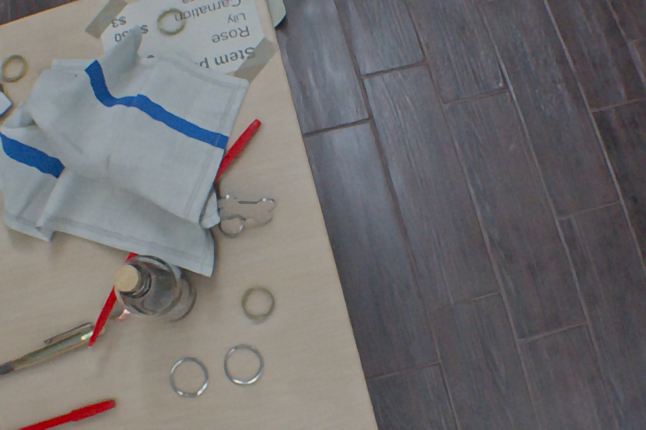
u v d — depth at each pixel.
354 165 1.437
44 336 0.458
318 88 1.484
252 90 0.494
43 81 0.442
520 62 1.477
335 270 0.461
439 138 1.443
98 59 0.451
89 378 0.450
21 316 0.462
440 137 1.443
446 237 1.391
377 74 1.487
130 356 0.452
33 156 0.457
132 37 0.475
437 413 1.307
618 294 1.343
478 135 1.440
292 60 1.504
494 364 1.324
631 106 1.441
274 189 0.475
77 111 0.448
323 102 1.476
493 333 1.339
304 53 1.507
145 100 0.463
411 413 1.310
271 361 0.447
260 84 0.495
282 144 0.483
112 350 0.454
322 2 1.536
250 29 0.506
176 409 0.442
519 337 1.334
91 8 0.520
